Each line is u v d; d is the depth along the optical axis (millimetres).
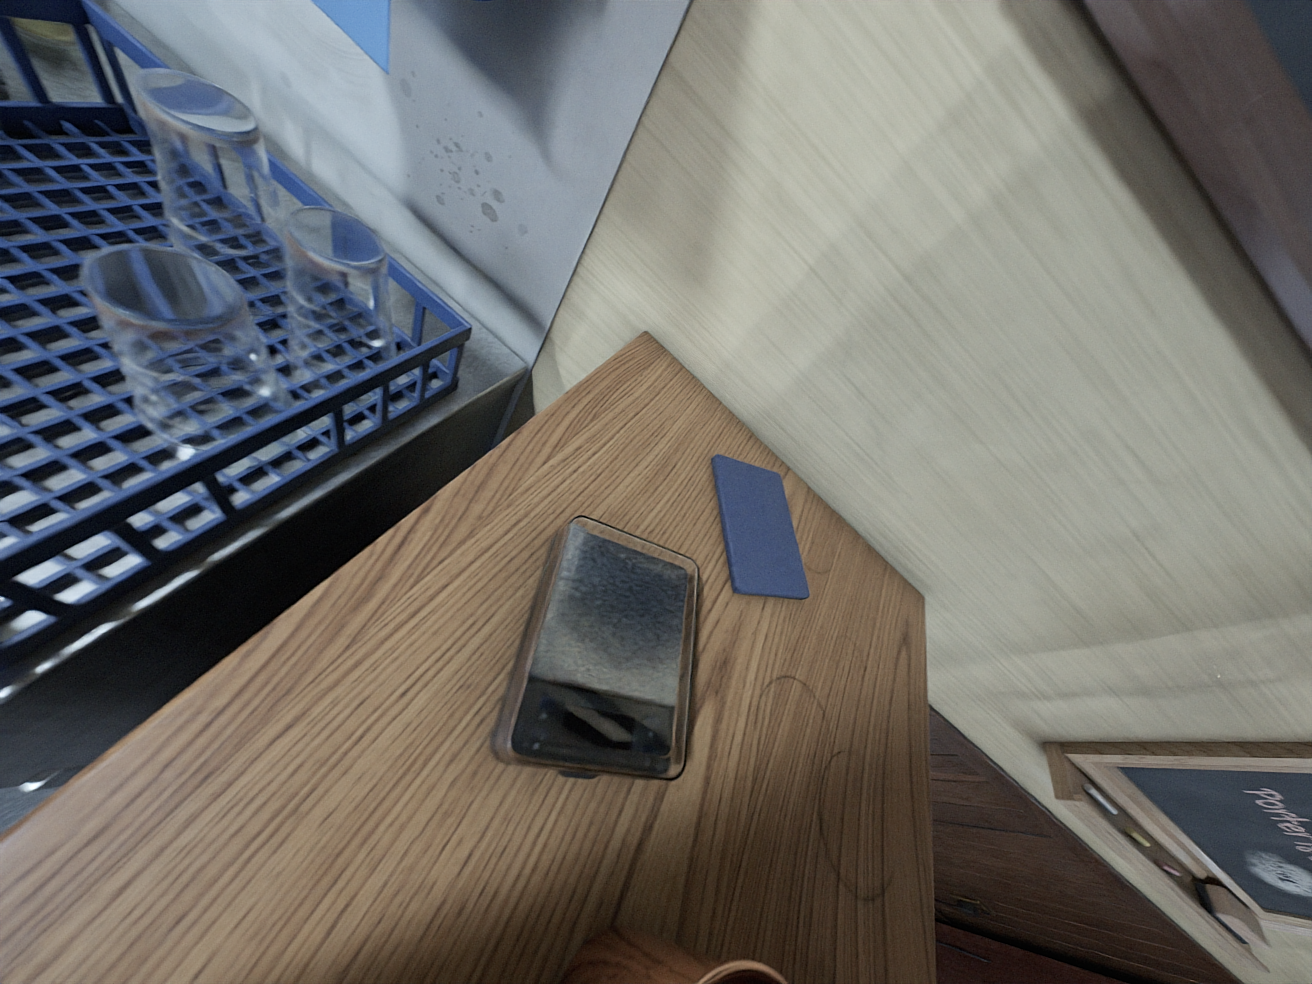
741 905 257
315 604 207
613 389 397
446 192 460
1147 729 557
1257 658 434
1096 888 907
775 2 279
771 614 383
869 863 323
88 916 140
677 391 452
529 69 355
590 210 410
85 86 412
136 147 410
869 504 504
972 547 486
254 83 468
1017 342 344
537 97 366
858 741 374
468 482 278
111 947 139
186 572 305
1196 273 281
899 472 462
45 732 301
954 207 308
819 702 368
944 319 354
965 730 724
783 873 281
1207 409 324
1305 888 625
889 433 438
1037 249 304
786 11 279
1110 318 312
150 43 470
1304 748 472
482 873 198
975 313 343
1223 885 683
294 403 392
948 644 605
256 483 350
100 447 306
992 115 273
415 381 459
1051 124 265
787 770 319
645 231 406
